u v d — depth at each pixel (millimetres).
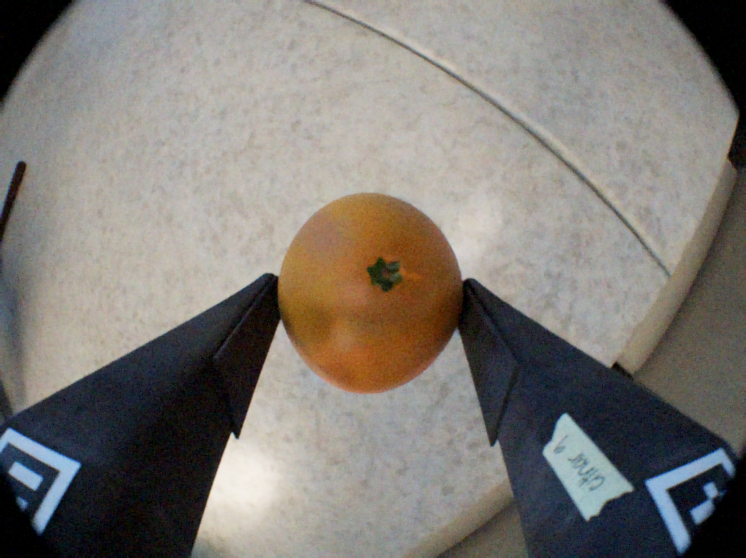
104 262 240
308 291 77
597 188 178
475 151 187
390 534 212
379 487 211
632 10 152
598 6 159
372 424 208
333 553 222
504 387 61
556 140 178
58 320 260
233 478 231
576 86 171
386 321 73
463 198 190
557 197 180
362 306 73
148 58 223
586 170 176
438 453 202
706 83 145
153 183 226
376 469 210
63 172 249
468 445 199
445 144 189
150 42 222
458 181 190
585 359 56
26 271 272
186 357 55
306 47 199
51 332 265
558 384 50
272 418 220
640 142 166
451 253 86
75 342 256
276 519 228
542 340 64
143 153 226
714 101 146
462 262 193
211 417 55
